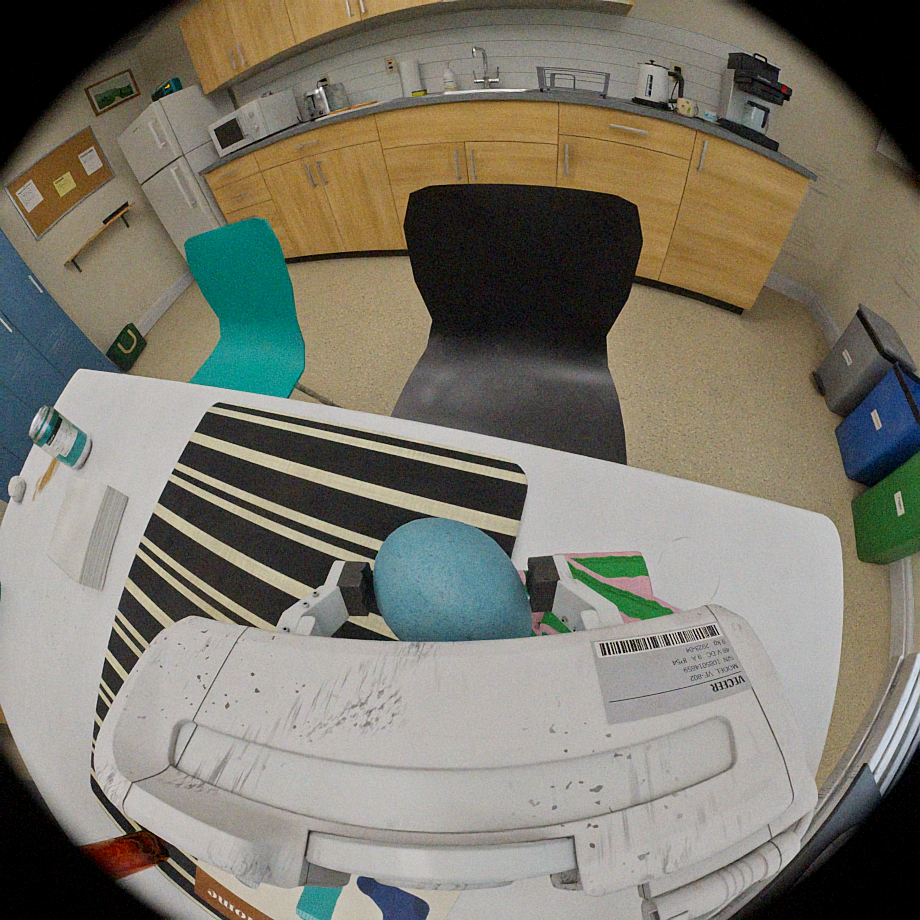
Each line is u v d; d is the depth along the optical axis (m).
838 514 0.817
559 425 0.627
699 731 0.054
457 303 0.632
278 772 0.051
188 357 1.650
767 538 0.209
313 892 0.102
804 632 0.165
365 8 0.572
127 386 0.411
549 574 0.123
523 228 0.483
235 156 1.161
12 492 0.317
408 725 0.065
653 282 1.447
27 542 0.289
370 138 1.100
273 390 0.756
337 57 0.967
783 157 0.555
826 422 1.006
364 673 0.078
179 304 2.090
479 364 0.696
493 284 0.583
